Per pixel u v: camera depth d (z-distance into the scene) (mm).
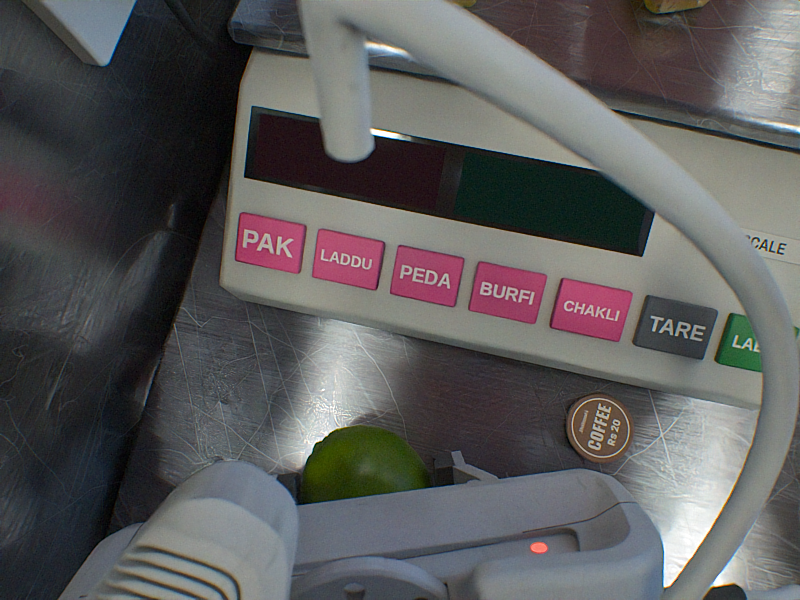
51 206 212
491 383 296
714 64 227
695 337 249
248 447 291
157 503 284
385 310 269
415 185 252
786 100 222
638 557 141
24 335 212
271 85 252
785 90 223
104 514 294
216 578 87
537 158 244
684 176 72
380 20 52
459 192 251
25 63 188
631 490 281
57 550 259
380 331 305
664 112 228
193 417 295
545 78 60
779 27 231
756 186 235
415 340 303
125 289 276
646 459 284
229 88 339
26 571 243
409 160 250
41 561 250
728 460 283
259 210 265
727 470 282
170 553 86
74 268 234
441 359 300
